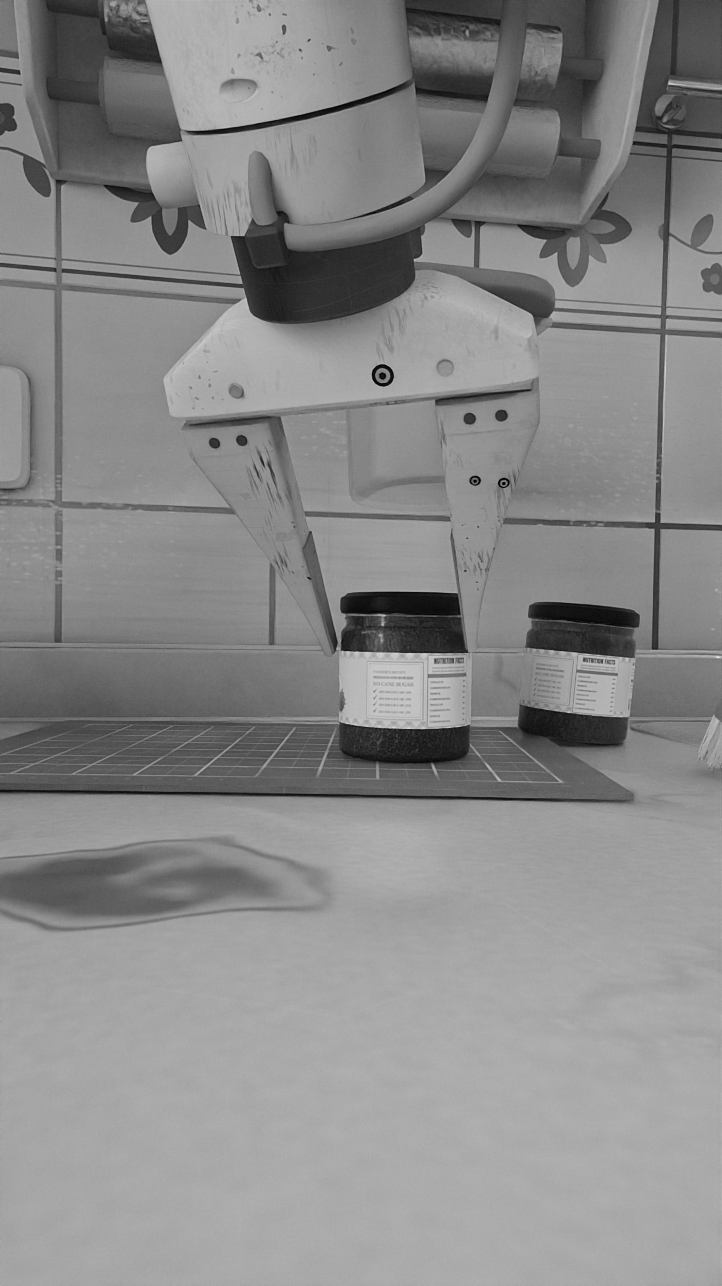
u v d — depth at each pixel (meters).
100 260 0.605
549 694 0.497
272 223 0.255
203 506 0.618
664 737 0.542
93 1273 0.090
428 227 0.641
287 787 0.335
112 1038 0.139
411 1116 0.118
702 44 0.671
